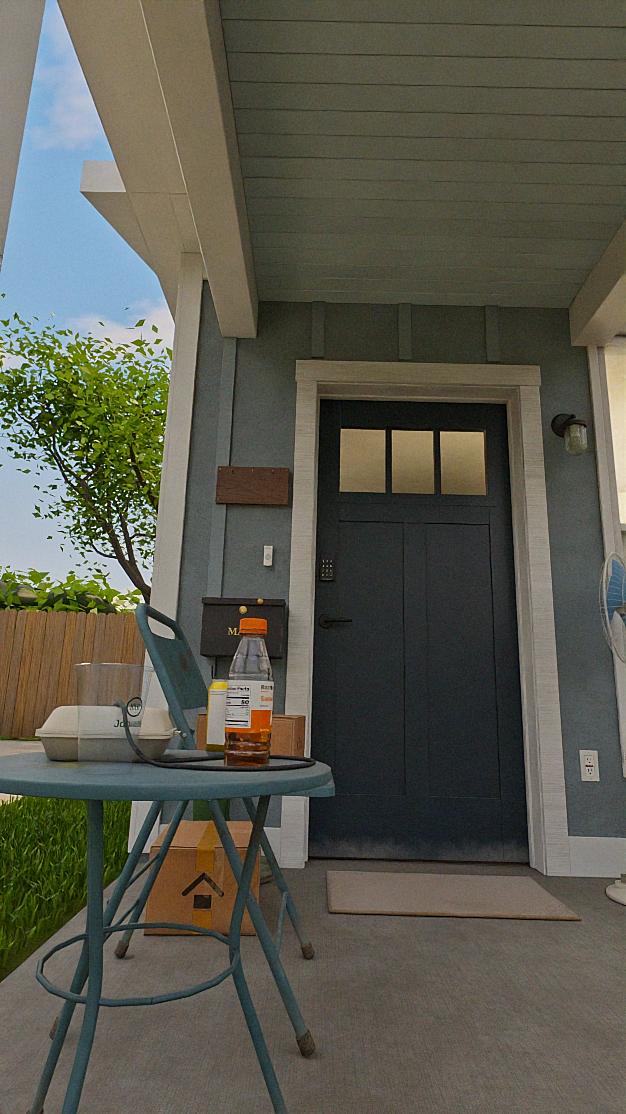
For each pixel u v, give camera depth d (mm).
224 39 1782
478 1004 1314
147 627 1278
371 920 1808
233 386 2823
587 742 2470
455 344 2888
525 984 1415
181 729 1226
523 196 2298
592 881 2287
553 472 2739
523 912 1883
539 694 2498
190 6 1515
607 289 2530
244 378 2848
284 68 1859
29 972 1406
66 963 1459
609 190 2261
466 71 1852
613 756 2458
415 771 2573
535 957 1571
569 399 2821
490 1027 1220
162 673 1252
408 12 1699
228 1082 1021
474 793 2561
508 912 1879
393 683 2666
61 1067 1049
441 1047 1144
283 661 2546
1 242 608
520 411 2797
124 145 2414
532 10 1686
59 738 860
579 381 2843
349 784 2570
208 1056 1094
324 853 2500
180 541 2643
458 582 2769
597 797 2422
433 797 2549
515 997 1350
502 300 2887
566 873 2343
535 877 2320
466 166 2178
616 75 1852
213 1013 1245
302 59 1831
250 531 2676
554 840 2370
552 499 2709
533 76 1862
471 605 2745
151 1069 1051
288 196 2328
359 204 2356
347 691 2658
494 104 1951
